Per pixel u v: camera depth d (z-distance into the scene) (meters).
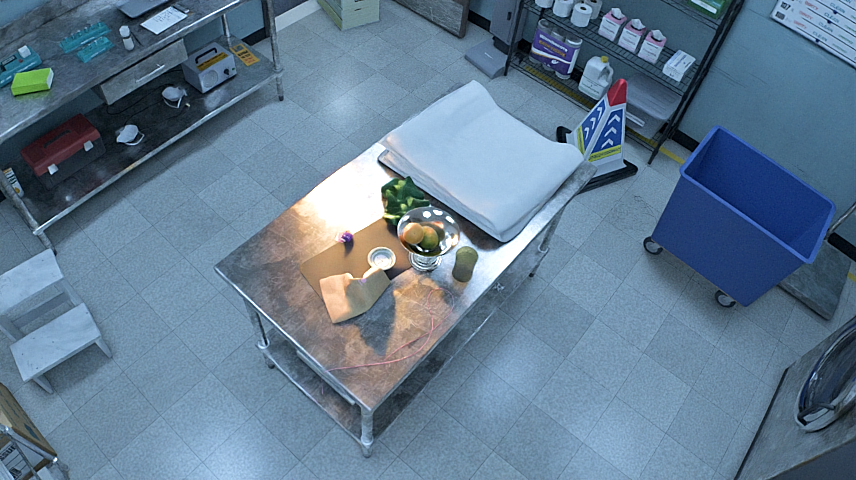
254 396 2.628
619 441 2.647
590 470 2.557
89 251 2.983
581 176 2.399
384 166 2.334
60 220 3.079
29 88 2.384
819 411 2.046
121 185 3.258
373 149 2.383
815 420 2.044
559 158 2.304
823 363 2.365
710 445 2.659
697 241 2.902
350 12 4.167
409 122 2.311
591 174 2.413
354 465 2.490
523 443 2.611
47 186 2.852
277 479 2.422
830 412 1.973
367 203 2.219
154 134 3.162
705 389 2.832
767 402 2.810
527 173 2.271
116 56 2.580
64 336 2.433
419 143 2.261
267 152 3.495
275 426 2.557
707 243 2.859
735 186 3.038
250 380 2.670
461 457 2.552
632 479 2.544
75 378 2.574
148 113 3.254
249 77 3.494
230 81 3.461
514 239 2.181
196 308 2.856
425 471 2.503
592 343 2.939
